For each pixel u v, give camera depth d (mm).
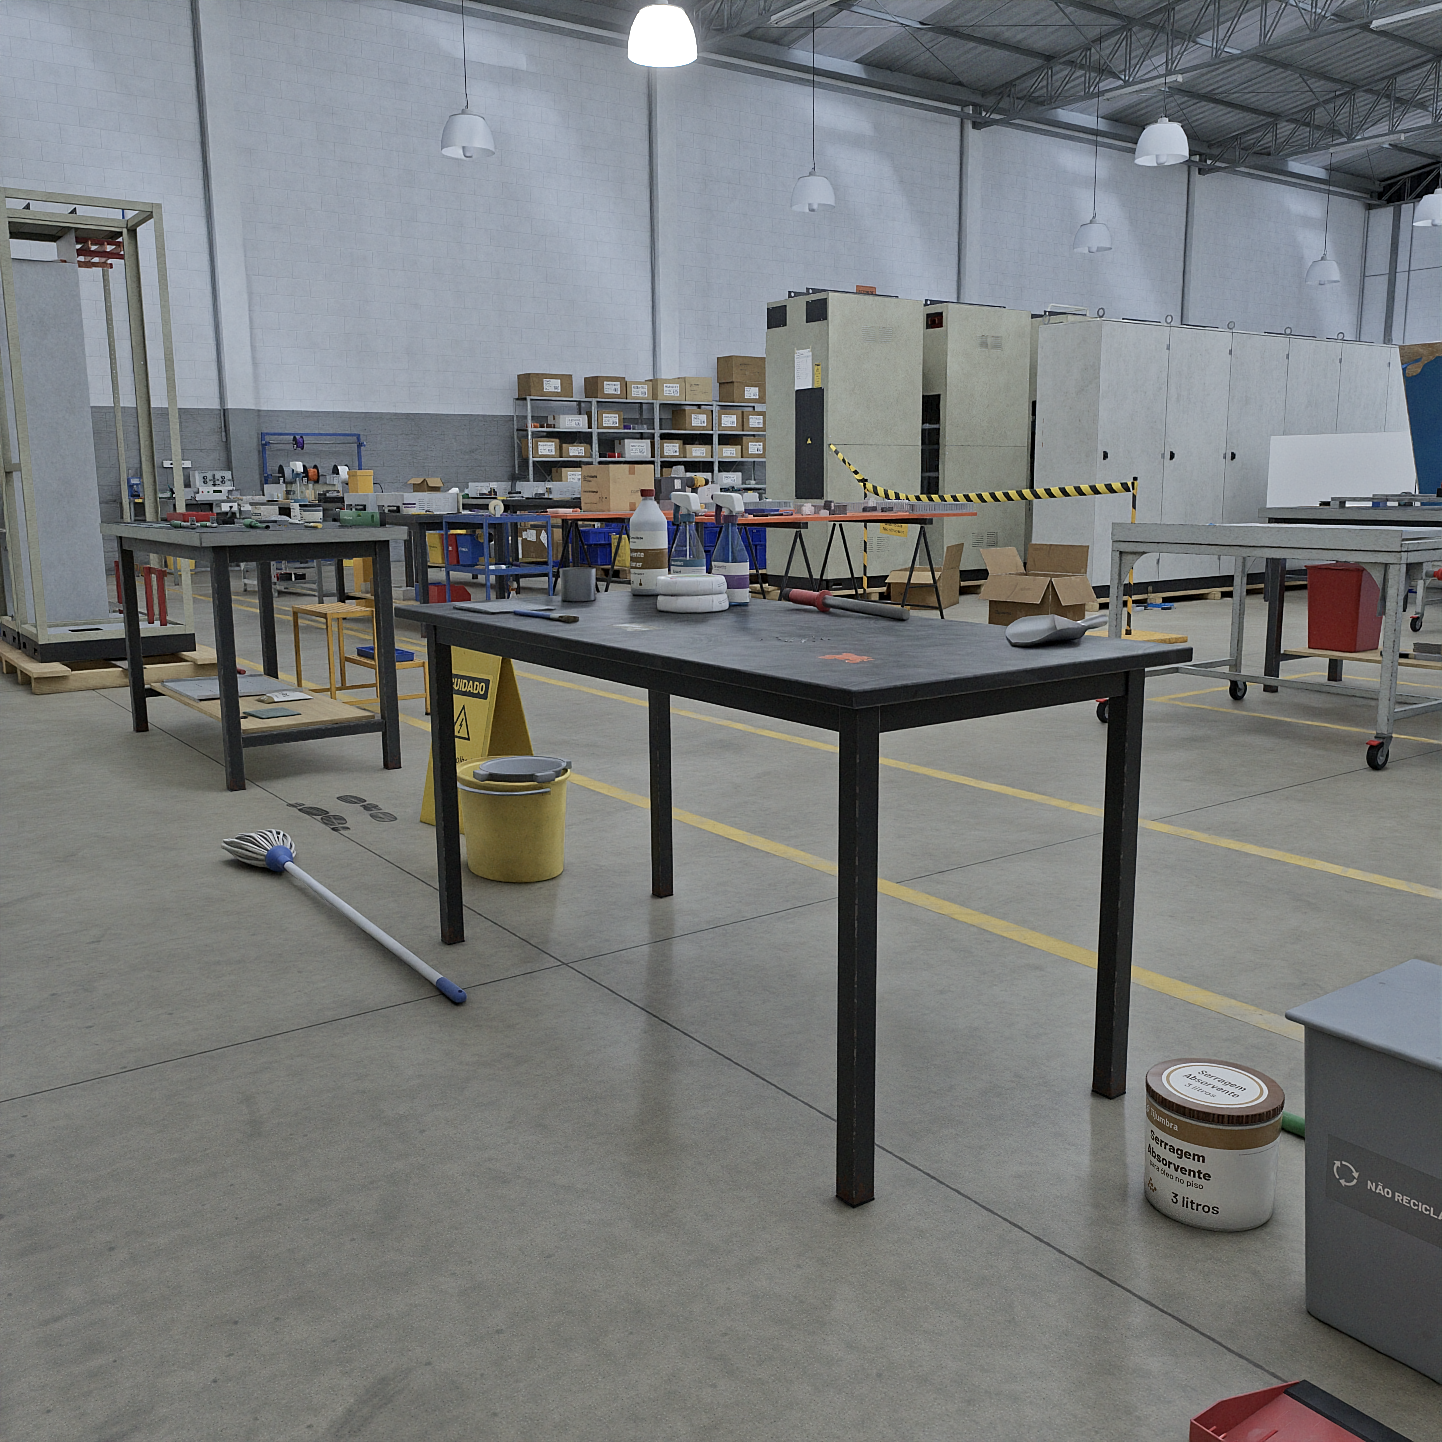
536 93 17391
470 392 17426
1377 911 3149
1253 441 11059
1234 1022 2519
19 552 7210
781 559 11119
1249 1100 1826
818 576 10756
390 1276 1737
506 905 3250
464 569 8353
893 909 3195
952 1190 1934
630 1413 1478
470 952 2928
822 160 20203
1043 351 10240
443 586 8998
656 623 2487
